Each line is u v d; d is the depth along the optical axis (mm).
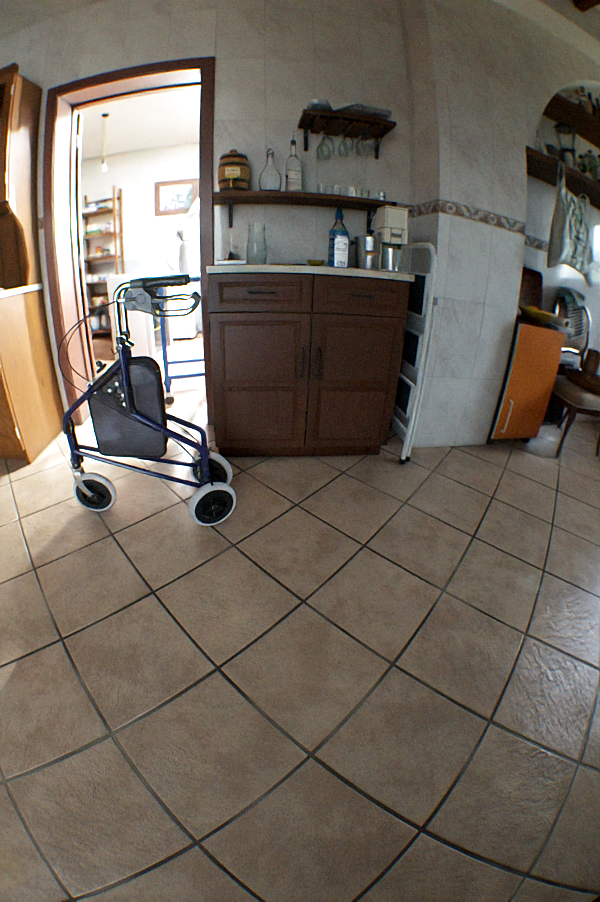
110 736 525
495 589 885
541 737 403
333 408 1511
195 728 576
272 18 963
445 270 1345
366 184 1420
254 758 512
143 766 469
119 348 973
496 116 962
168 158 3502
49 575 957
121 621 842
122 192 3671
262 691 676
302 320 1346
